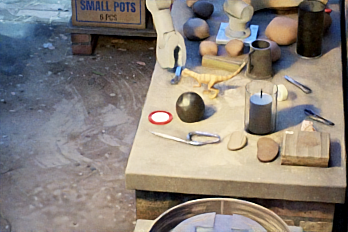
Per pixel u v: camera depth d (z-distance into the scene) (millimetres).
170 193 3293
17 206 4390
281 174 3234
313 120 3507
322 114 3541
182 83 3725
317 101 3615
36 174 4595
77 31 5462
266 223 3066
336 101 3615
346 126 3758
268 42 3726
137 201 3326
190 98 3457
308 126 3399
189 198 3294
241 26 3981
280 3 4148
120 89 5238
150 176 3244
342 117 3524
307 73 3787
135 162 3294
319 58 3886
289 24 3944
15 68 5424
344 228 3464
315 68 3819
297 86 3696
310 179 3210
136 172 3248
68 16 5966
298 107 3581
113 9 5400
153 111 3560
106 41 5689
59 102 5130
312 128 3436
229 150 3347
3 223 4287
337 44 3984
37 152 4747
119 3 5377
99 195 4460
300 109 3569
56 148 4776
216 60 3798
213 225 3005
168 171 3251
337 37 4035
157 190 3269
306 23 3809
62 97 5172
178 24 4130
